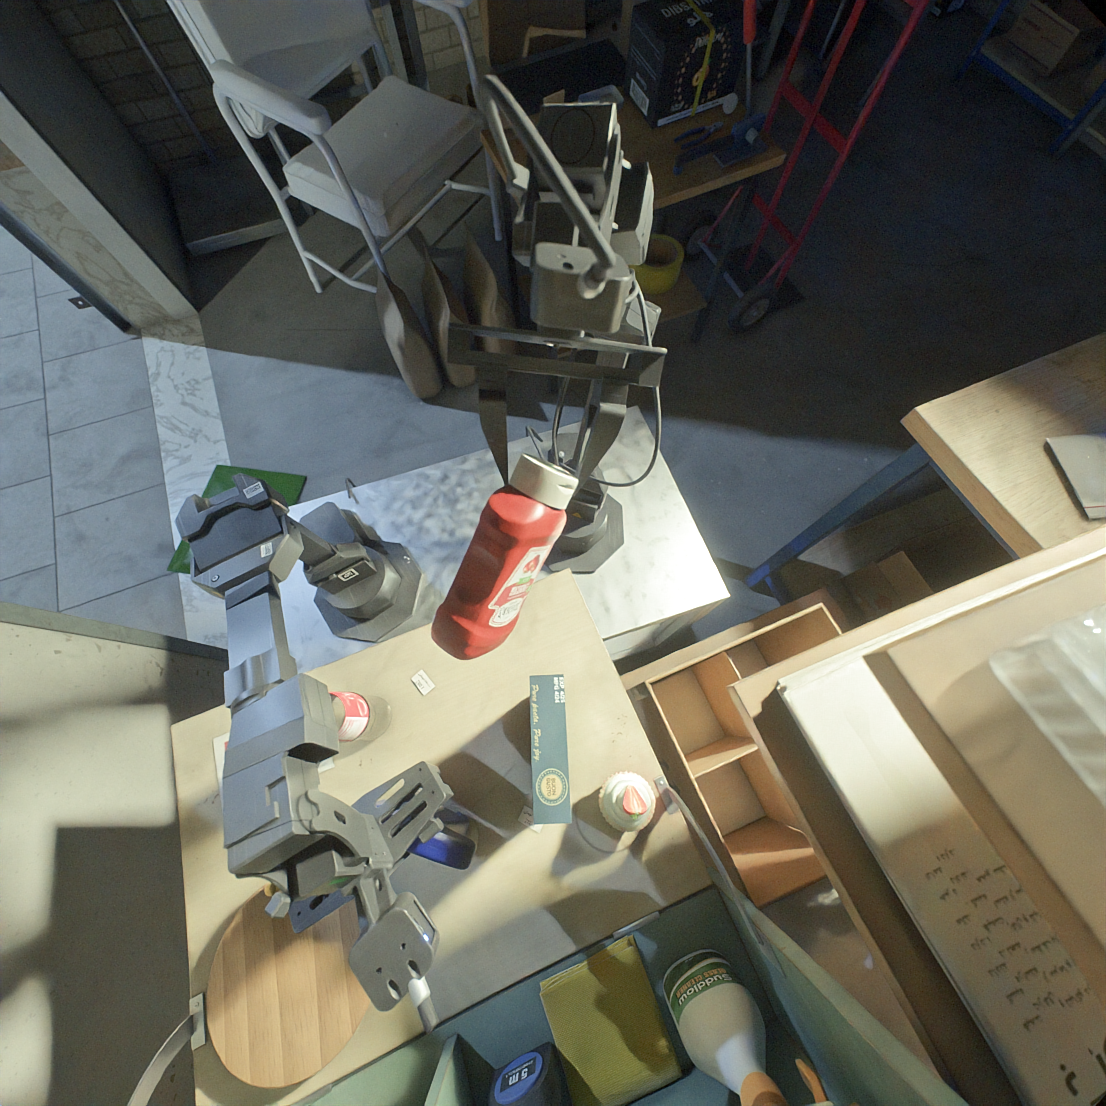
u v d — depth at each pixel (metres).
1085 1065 0.274
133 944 0.808
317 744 0.320
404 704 0.632
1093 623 0.198
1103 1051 0.275
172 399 1.909
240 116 1.522
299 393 1.898
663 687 0.995
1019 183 2.136
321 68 1.602
